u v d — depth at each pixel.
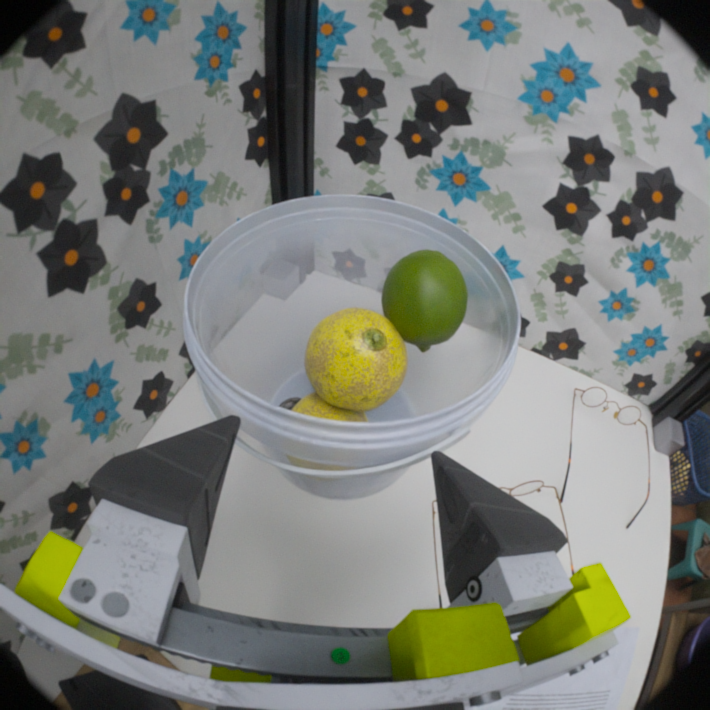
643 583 0.213
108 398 0.245
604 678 0.150
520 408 0.359
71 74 0.097
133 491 0.059
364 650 0.050
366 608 0.227
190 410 0.333
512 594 0.060
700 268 0.211
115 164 0.168
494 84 0.212
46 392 0.177
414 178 0.321
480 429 0.341
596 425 0.347
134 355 0.263
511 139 0.245
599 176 0.224
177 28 0.139
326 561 0.252
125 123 0.157
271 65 0.238
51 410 0.185
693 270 0.218
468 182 0.298
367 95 0.268
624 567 0.230
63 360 0.188
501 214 0.307
